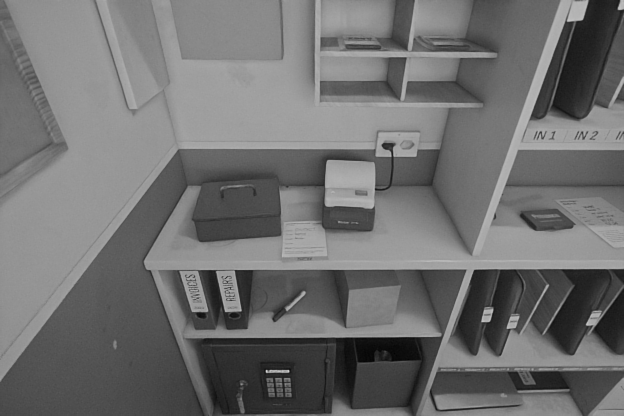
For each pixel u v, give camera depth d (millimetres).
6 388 427
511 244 823
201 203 826
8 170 417
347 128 946
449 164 914
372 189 842
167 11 783
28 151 447
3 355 423
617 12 538
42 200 485
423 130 952
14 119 426
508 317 963
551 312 1085
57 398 512
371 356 1431
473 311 999
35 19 473
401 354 1332
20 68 431
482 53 673
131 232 721
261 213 795
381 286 894
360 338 1425
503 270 955
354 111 919
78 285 558
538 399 1295
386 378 1149
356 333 961
